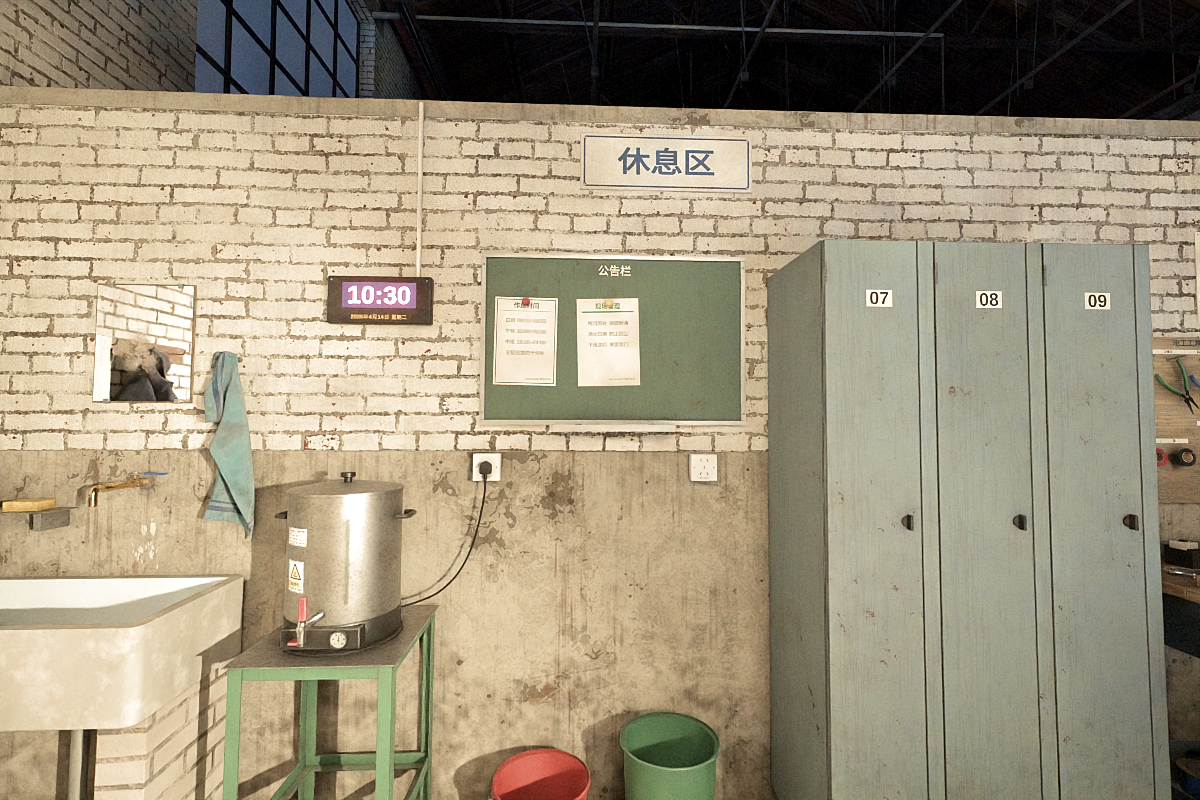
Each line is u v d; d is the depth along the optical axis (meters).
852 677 1.461
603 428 1.840
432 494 1.883
